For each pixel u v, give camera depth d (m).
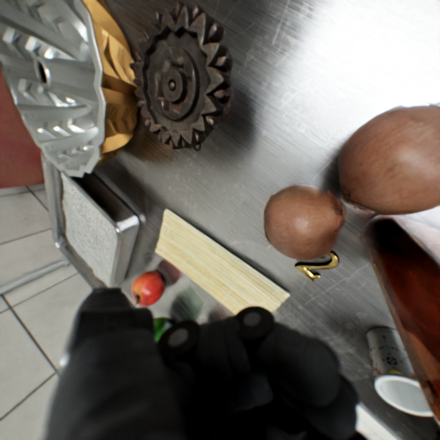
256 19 0.167
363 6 0.133
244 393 0.057
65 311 0.473
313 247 0.144
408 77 0.134
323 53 0.152
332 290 0.222
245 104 0.197
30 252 0.528
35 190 0.673
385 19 0.130
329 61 0.152
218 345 0.053
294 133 0.183
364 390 0.272
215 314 0.360
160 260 0.391
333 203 0.148
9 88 0.276
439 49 0.123
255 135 0.203
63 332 0.444
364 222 0.180
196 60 0.134
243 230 0.256
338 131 0.166
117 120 0.218
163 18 0.130
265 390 0.057
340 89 0.155
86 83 0.244
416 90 0.135
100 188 0.366
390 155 0.103
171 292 0.415
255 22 0.168
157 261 0.399
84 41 0.274
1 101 0.438
